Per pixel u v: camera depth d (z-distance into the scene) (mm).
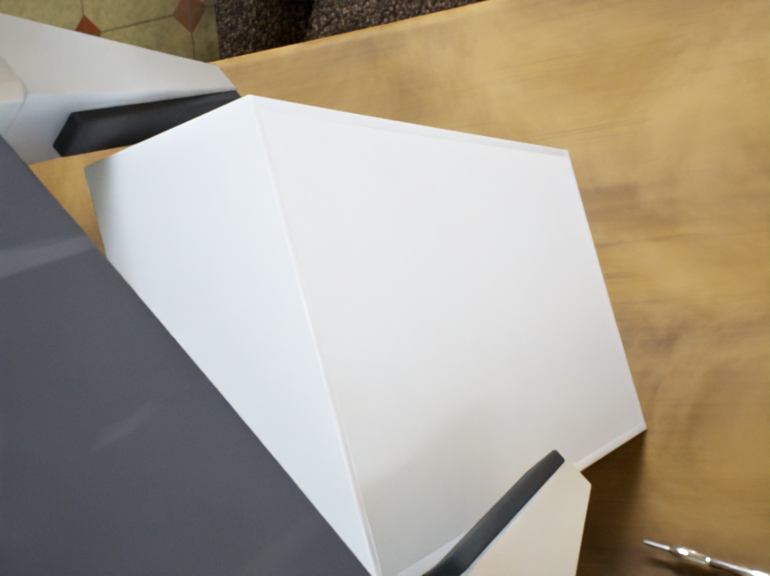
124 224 120
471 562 107
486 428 138
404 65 214
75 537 65
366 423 113
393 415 118
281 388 111
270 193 110
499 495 136
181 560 68
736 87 184
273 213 110
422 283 133
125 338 78
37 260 78
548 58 200
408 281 130
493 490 135
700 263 189
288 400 111
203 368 116
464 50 208
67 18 1369
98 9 1344
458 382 134
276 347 111
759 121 183
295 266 109
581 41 196
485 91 206
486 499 132
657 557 196
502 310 153
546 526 115
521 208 170
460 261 145
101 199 121
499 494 136
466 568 106
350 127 127
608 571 201
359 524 107
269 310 111
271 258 110
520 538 111
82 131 116
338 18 1182
